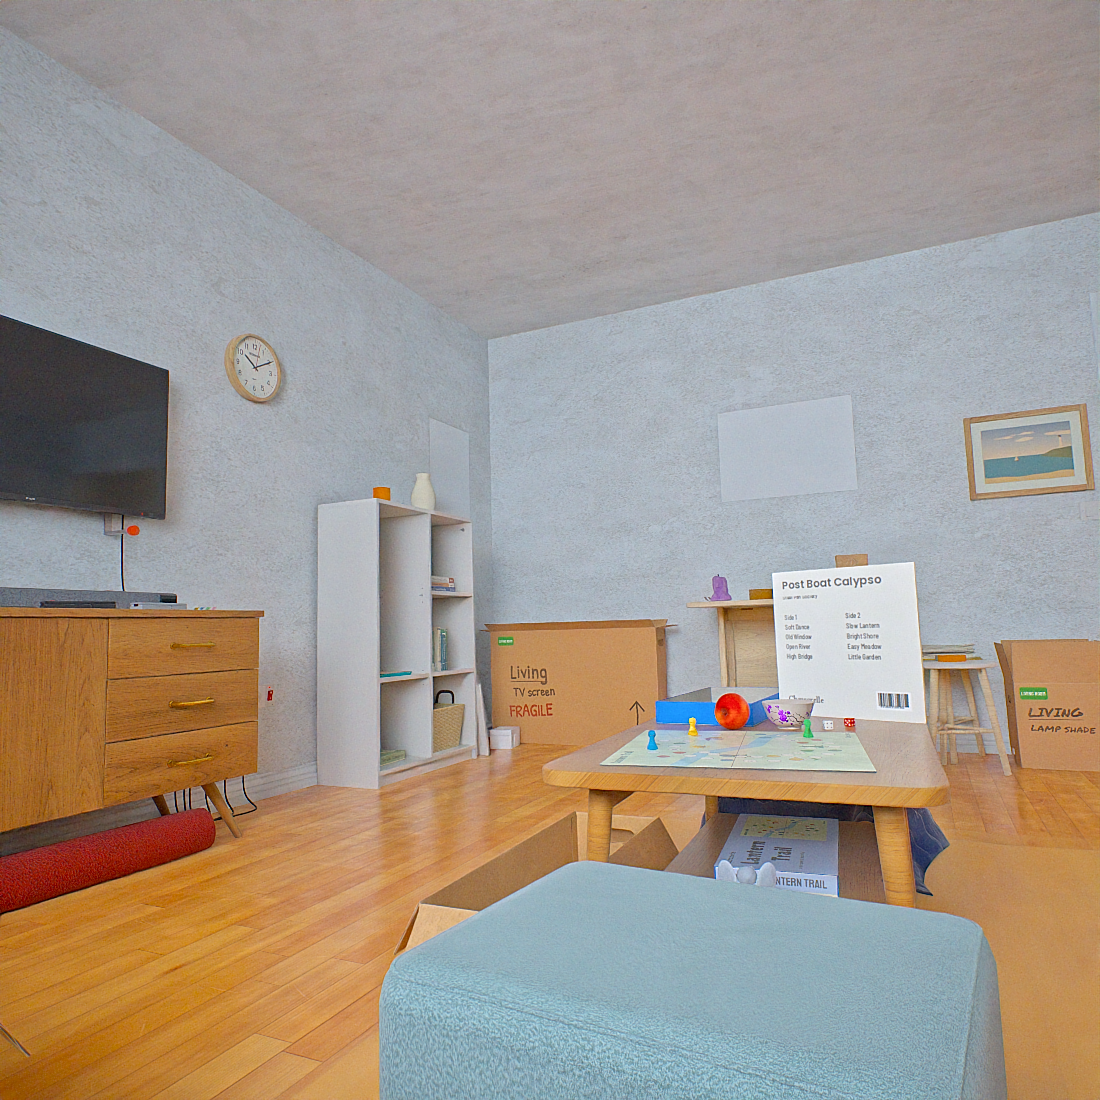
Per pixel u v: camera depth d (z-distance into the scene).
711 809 1.918
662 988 0.646
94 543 2.516
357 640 3.294
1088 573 3.538
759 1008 0.608
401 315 4.167
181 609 2.272
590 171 3.204
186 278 2.916
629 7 2.361
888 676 1.569
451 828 2.523
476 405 4.832
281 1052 1.194
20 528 2.311
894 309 3.986
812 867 1.334
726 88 2.729
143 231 2.762
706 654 4.253
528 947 0.737
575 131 2.943
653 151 3.080
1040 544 3.627
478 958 0.716
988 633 3.688
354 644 3.299
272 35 2.432
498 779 3.329
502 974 0.683
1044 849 2.121
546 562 4.715
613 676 4.182
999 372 3.759
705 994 0.634
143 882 2.049
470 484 4.698
